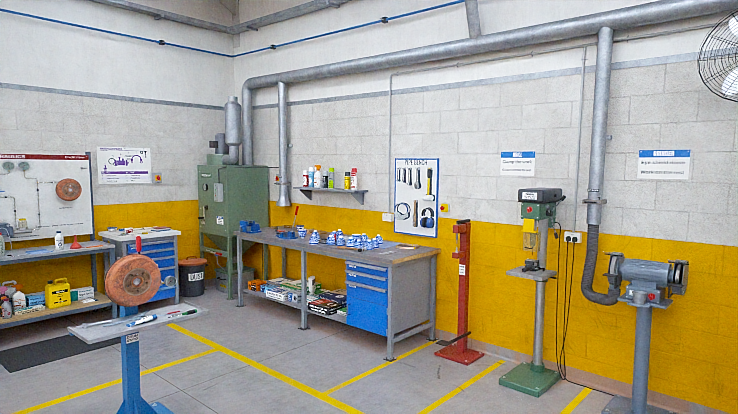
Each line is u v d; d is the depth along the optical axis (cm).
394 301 427.9
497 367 411.7
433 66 456.7
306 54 572.2
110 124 559.1
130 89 572.5
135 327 284.3
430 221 462.3
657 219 343.8
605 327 371.9
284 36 596.1
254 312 553.5
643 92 344.0
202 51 626.8
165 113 604.9
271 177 634.2
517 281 416.1
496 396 361.2
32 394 362.7
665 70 334.7
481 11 420.7
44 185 505.1
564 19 361.6
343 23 529.3
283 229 584.9
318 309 492.1
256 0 627.4
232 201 595.4
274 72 614.2
